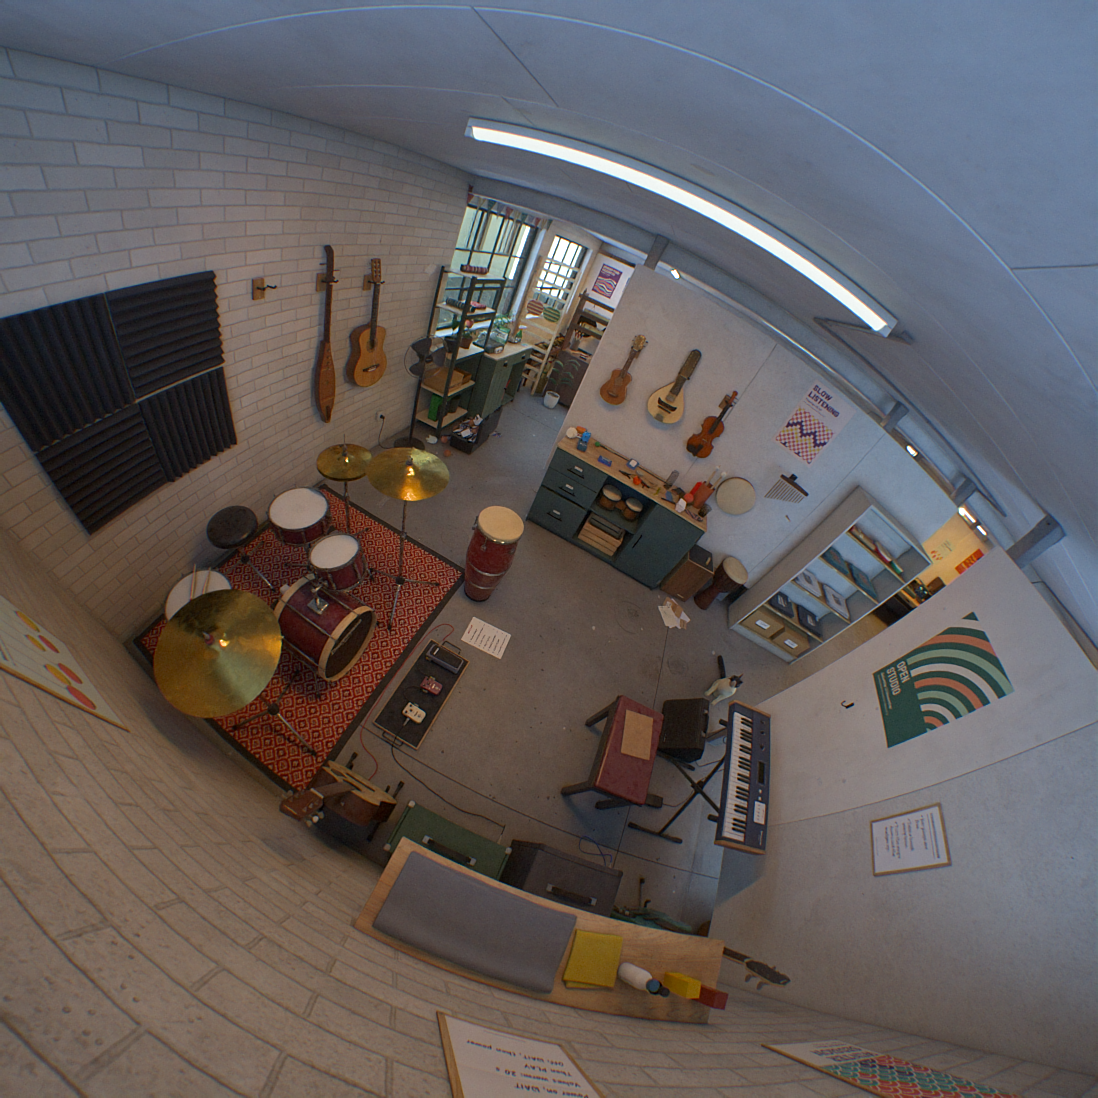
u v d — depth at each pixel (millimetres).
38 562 757
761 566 3183
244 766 1344
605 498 3012
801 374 2082
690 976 590
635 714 1882
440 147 1203
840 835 1069
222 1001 141
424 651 2174
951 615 1091
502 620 2567
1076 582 906
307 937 354
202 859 357
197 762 836
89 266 537
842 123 201
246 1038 120
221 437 1571
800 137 271
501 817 1714
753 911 1167
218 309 1148
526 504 3485
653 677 2705
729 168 488
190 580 1285
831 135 231
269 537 2223
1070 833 343
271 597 1976
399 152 1366
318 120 855
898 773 996
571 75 343
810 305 1341
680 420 2655
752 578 3303
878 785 1052
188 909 226
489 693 2182
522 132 689
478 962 517
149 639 1432
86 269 533
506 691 2232
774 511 2808
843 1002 560
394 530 2710
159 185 575
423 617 2343
